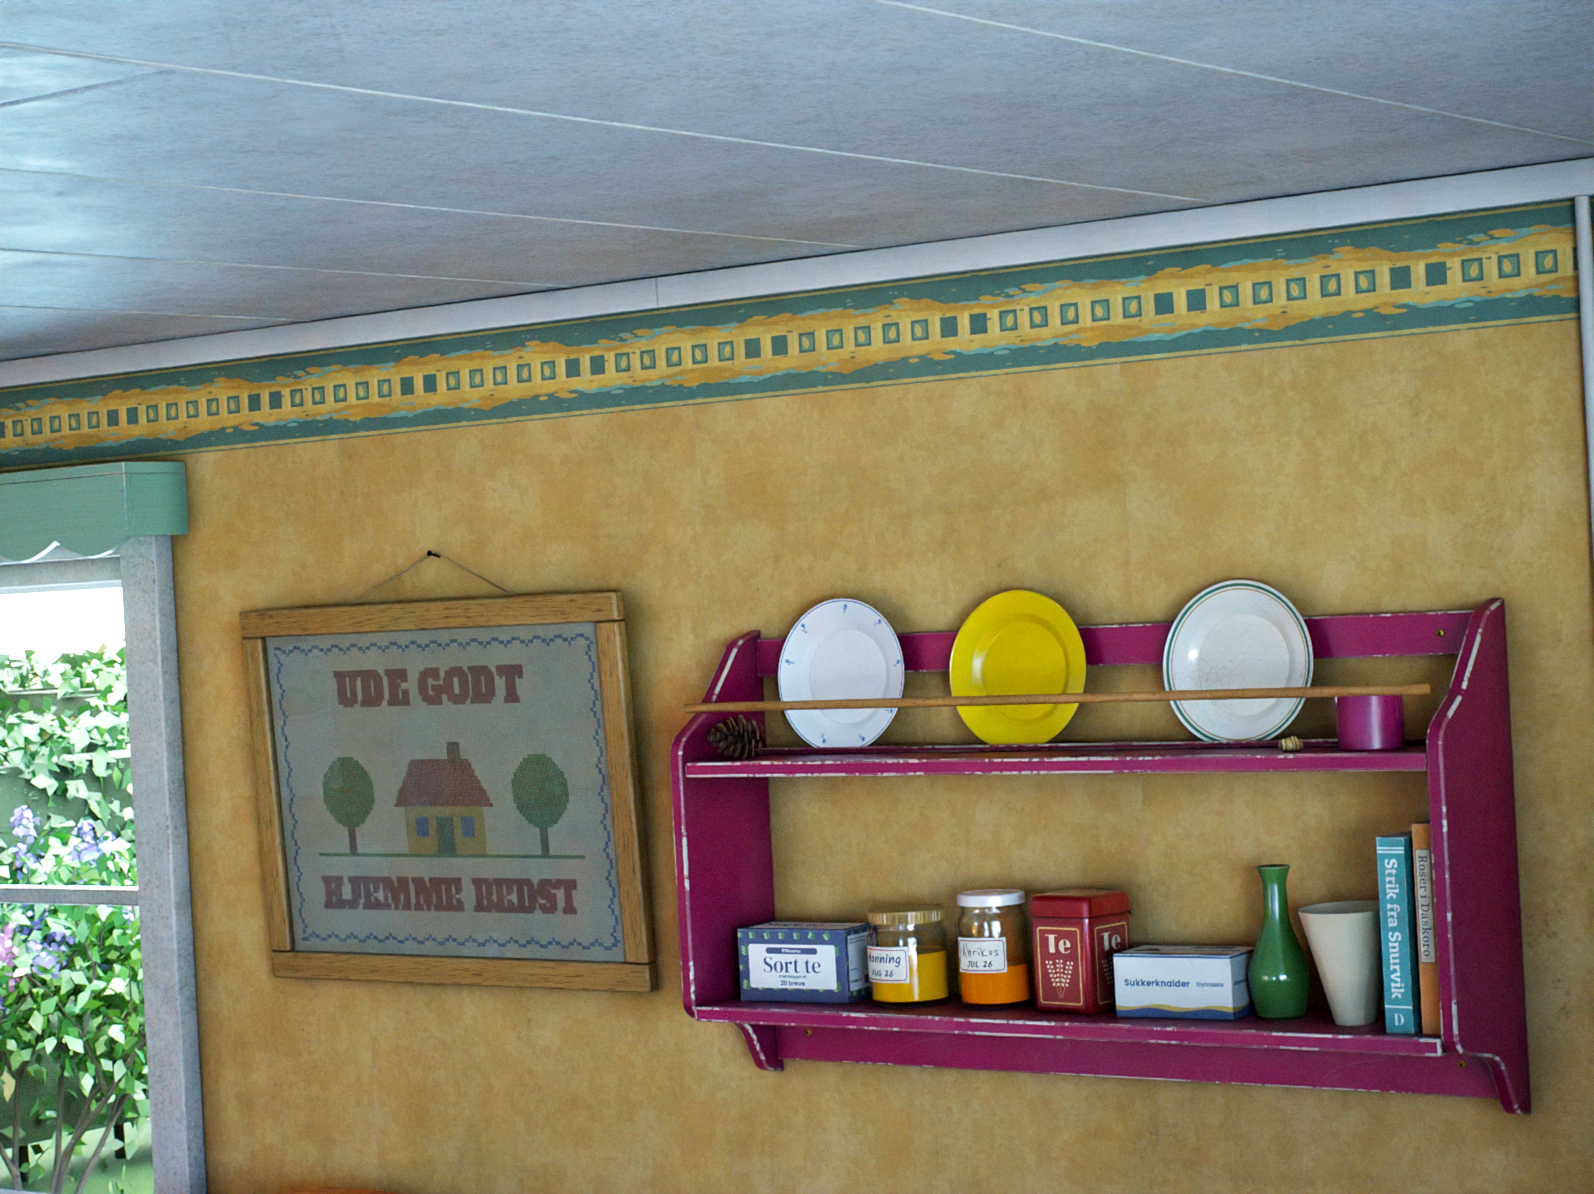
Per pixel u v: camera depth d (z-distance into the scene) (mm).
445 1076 3714
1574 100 2478
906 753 3245
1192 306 3098
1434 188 2930
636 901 3506
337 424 3778
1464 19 2070
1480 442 2928
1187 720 3073
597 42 1982
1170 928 3138
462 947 3679
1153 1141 3158
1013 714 3205
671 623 3493
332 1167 3827
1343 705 2888
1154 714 3140
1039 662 3191
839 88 2219
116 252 2975
